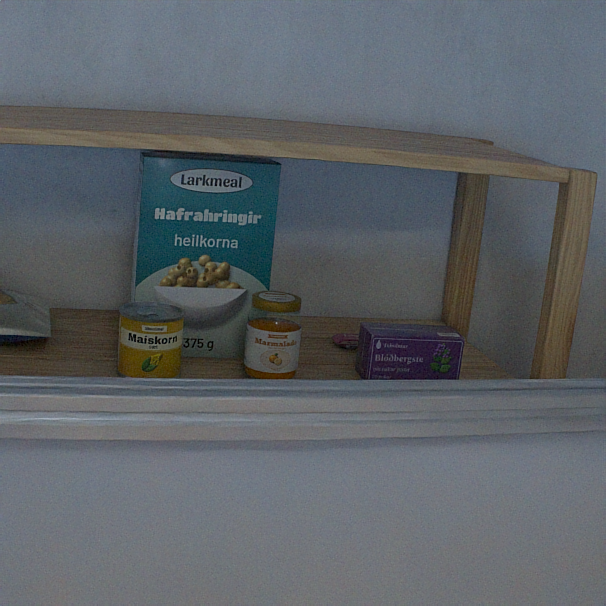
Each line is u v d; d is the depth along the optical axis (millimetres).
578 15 1621
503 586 1008
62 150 1475
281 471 894
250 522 901
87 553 865
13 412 778
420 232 1661
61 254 1520
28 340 1301
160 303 1291
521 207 1695
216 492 883
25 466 826
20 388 779
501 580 1004
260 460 885
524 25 1602
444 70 1591
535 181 1688
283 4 1496
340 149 1183
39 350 1312
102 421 797
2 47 1405
